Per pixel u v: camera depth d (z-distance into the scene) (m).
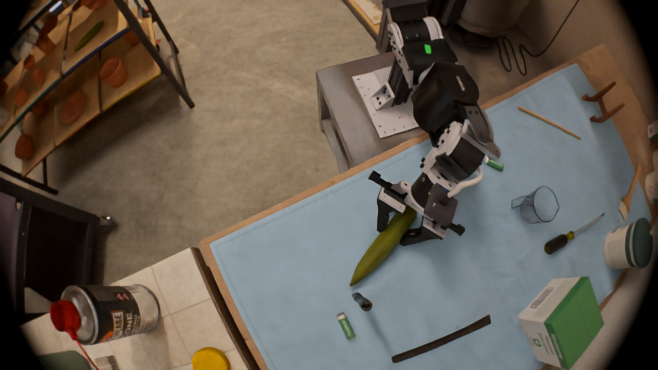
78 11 0.973
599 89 0.640
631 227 0.414
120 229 1.379
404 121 1.009
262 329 0.481
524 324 0.447
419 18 0.453
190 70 1.658
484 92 1.007
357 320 0.480
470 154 0.356
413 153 0.565
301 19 1.757
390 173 0.562
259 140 1.516
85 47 0.880
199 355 0.438
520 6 0.834
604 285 0.470
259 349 0.470
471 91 0.373
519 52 1.076
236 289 0.502
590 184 0.550
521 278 0.496
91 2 0.861
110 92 1.200
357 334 0.476
